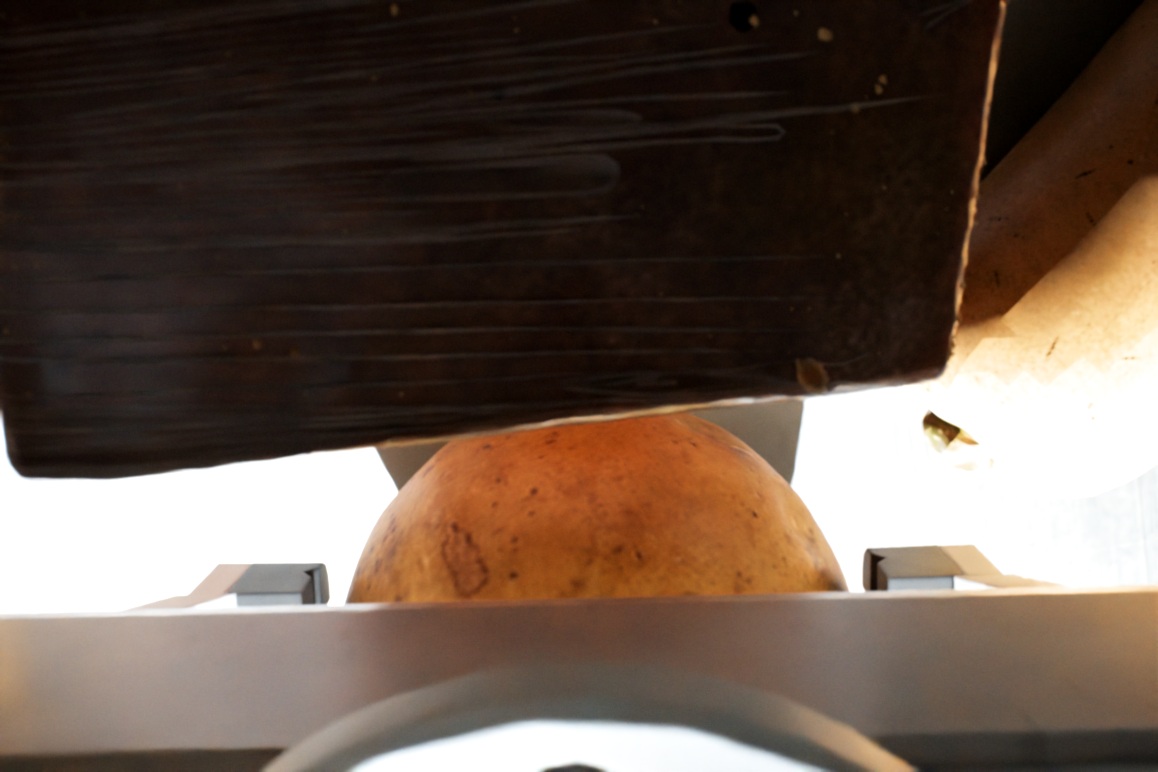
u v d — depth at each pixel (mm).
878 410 240
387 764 78
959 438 213
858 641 125
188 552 218
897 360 138
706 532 172
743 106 123
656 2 118
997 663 118
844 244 131
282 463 217
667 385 129
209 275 112
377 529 190
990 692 112
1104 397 195
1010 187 206
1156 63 197
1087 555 262
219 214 111
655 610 134
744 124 124
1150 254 192
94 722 112
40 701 117
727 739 78
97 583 216
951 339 140
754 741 78
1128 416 197
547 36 115
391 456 221
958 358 202
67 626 135
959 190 134
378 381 120
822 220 130
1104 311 193
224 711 113
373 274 117
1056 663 118
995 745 105
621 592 165
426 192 116
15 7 101
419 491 185
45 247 108
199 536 218
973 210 137
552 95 117
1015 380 198
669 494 173
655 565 167
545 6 115
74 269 109
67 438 113
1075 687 113
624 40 118
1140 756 105
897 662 119
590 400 127
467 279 119
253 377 116
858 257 132
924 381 141
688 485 176
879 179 131
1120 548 263
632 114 120
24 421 111
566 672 82
